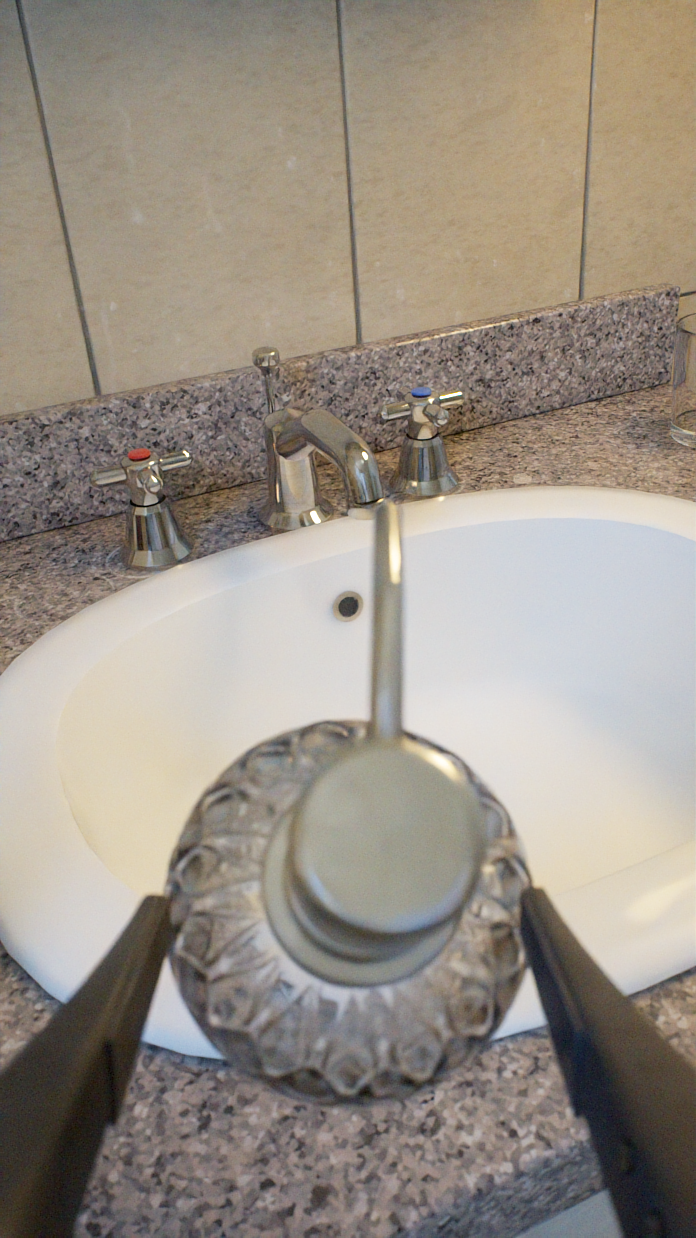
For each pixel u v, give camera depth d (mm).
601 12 737
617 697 700
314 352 767
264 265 721
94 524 731
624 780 651
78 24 607
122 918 401
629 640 692
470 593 697
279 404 753
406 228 752
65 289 673
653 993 369
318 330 760
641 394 881
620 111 780
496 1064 349
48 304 673
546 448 795
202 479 755
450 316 801
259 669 656
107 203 659
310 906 118
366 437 797
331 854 117
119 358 709
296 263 730
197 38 637
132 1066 152
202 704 637
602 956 372
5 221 640
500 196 771
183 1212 314
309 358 753
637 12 748
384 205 737
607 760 668
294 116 682
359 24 672
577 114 766
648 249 848
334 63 677
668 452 773
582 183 795
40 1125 121
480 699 717
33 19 597
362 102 697
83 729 549
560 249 814
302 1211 312
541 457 781
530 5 713
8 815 457
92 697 560
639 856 597
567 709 708
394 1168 321
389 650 133
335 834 118
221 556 655
